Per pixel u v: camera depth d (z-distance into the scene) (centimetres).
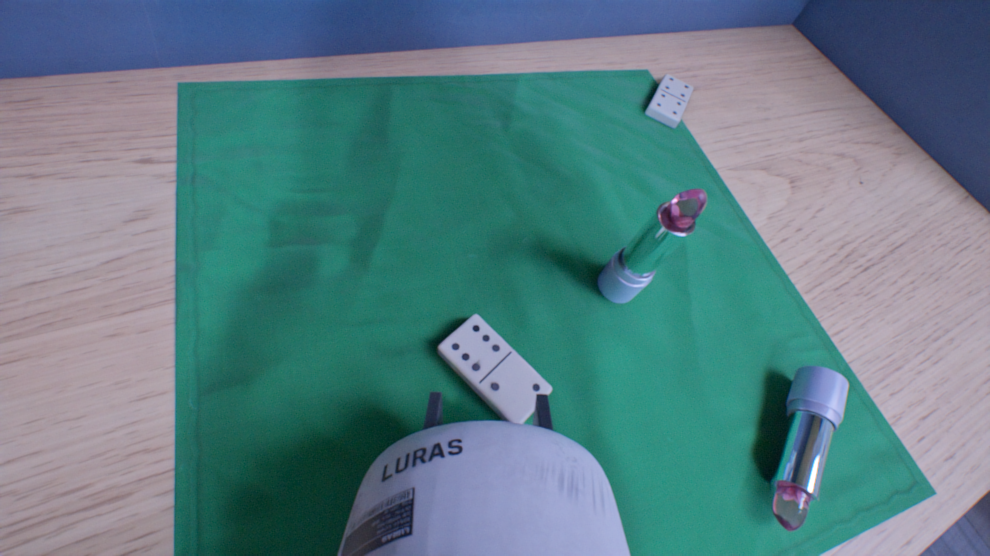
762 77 35.8
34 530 13.2
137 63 22.3
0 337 15.4
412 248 20.7
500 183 23.9
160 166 20.1
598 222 24.0
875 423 21.4
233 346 16.9
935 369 24.0
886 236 28.9
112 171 19.5
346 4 24.0
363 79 25.6
